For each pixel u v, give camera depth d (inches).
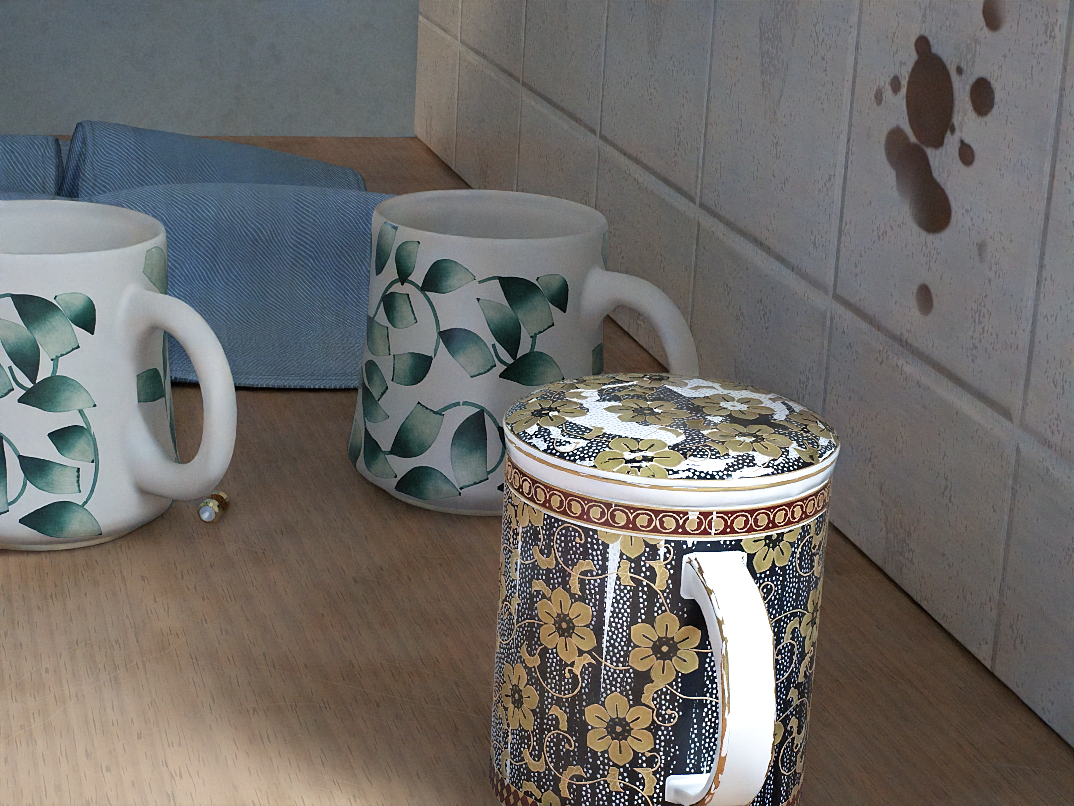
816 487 22.56
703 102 37.40
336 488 33.03
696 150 37.80
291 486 33.01
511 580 23.08
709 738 22.55
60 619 27.92
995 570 27.56
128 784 23.87
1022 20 26.54
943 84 28.59
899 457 30.20
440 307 31.19
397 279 31.50
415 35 58.63
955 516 28.60
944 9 28.55
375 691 26.42
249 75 57.87
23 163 44.63
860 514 31.51
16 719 25.19
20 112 56.72
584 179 44.20
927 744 25.86
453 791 24.12
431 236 31.02
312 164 46.97
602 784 22.71
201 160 45.41
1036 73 26.24
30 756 24.36
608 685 22.40
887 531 30.64
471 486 31.59
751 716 21.09
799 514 22.36
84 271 28.90
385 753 24.90
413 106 59.17
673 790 22.57
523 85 48.48
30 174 44.58
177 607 28.48
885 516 30.69
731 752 21.15
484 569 30.29
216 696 26.05
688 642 22.18
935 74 28.85
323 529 31.40
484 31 51.69
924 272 29.31
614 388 23.72
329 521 31.71
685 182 38.38
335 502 32.46
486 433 31.49
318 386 37.45
